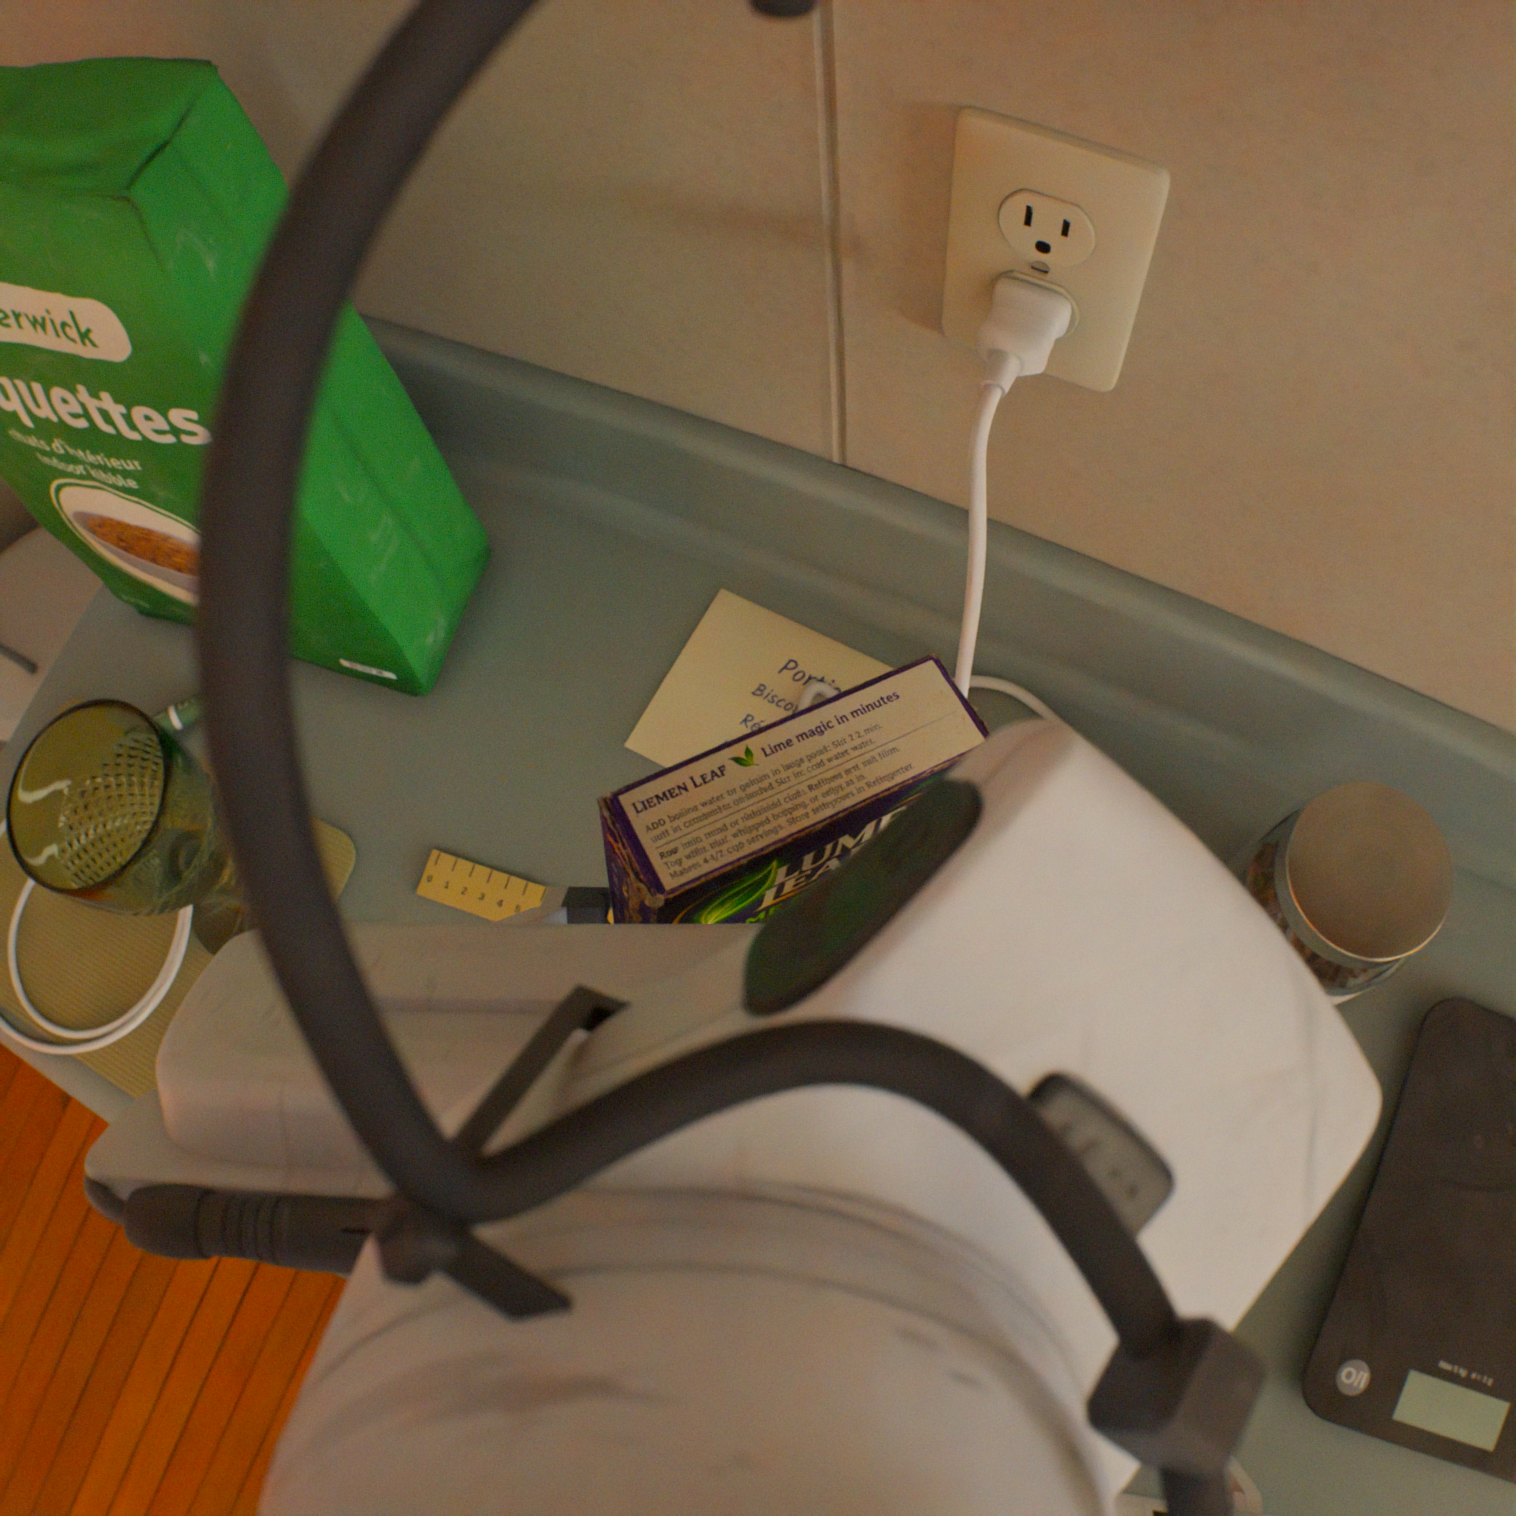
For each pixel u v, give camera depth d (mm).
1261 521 460
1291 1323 498
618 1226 100
